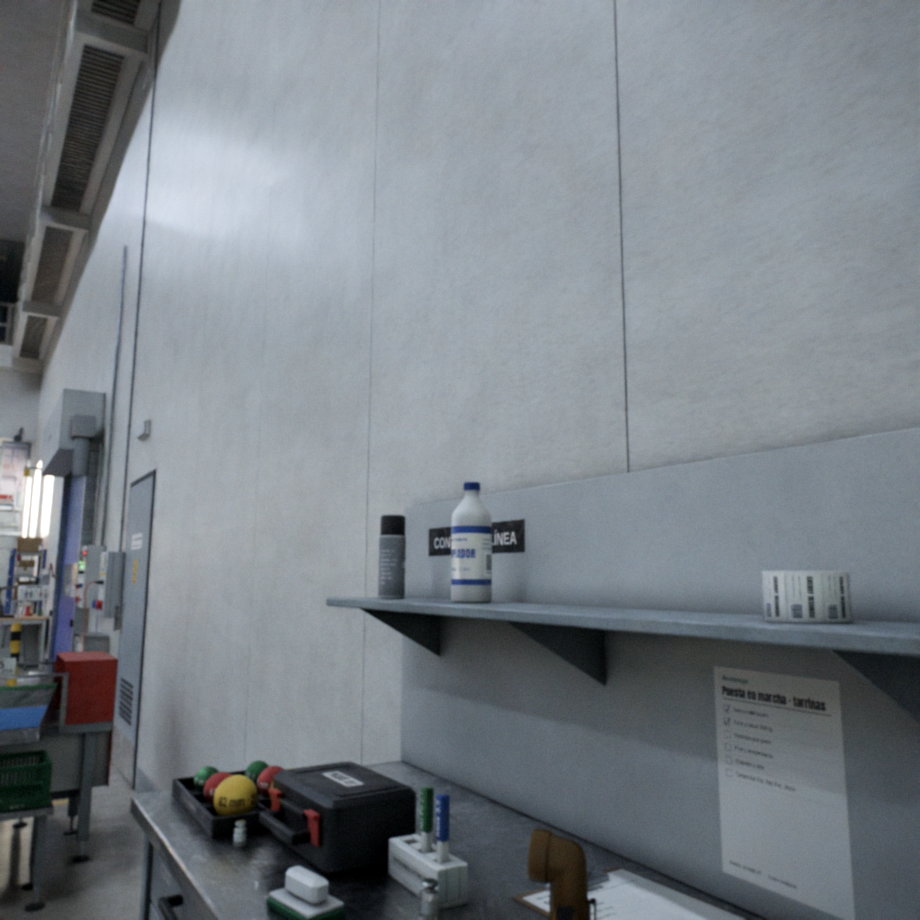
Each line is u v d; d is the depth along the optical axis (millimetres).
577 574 1523
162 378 5585
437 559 1990
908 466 996
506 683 1691
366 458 2477
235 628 3531
